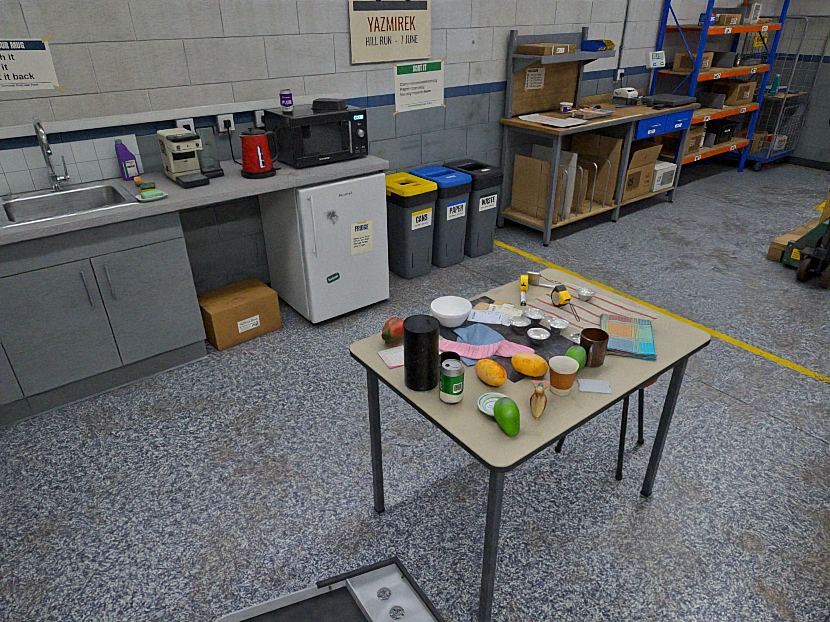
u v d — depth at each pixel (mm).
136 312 2695
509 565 1949
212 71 3008
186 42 2880
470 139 4312
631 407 2702
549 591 1863
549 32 4385
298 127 2946
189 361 3037
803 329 3334
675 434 2533
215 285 3492
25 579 1908
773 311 3527
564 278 2242
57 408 2703
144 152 2958
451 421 1483
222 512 2155
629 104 4902
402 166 4017
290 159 3066
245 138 2822
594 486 2264
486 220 4178
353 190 3132
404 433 2545
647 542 2030
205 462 2389
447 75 3952
